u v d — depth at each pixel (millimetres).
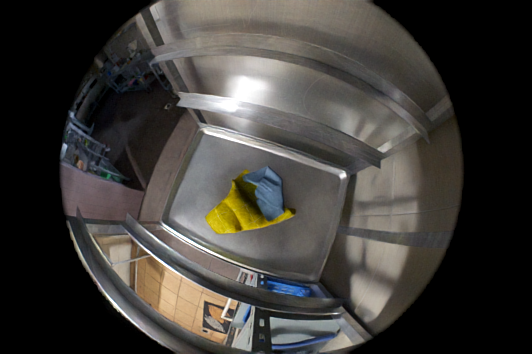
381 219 285
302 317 196
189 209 394
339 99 248
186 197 405
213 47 157
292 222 385
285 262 351
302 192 410
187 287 1095
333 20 99
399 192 245
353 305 196
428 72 61
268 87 295
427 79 74
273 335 169
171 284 1086
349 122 297
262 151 447
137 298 59
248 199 393
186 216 388
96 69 1351
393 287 125
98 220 141
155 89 1979
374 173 387
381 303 122
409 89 123
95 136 1774
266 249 364
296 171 428
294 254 358
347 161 472
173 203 398
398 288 110
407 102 113
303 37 150
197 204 399
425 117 104
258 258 356
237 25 152
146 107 1840
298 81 250
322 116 322
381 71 136
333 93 241
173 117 1725
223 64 255
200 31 166
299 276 329
